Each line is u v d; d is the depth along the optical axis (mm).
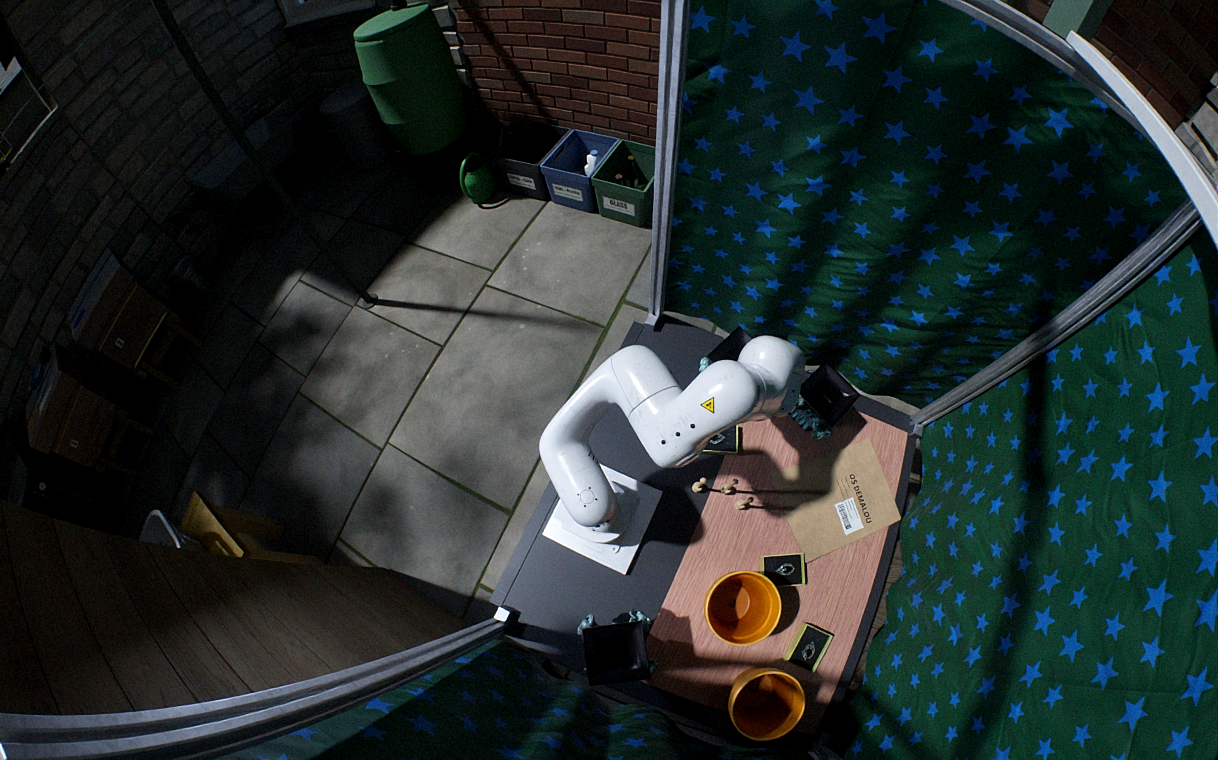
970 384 735
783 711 613
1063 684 256
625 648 708
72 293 1050
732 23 424
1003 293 558
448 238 2130
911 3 300
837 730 626
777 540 836
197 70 647
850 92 429
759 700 678
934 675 492
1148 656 162
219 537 951
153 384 1714
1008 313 583
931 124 411
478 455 1626
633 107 1904
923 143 438
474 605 1371
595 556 810
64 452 873
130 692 161
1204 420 194
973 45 298
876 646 700
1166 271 280
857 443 923
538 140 2286
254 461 1559
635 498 858
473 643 576
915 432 911
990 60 298
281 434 1627
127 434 1543
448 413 1701
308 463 1575
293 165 2546
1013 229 454
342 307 1942
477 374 1781
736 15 412
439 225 2176
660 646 742
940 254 582
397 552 1439
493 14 1606
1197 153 509
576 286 1982
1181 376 248
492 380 1769
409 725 310
